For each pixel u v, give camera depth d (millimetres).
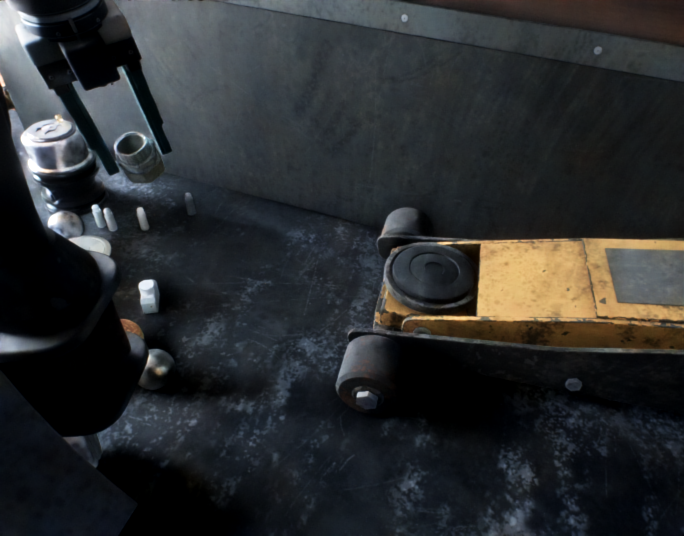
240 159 773
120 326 285
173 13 655
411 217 679
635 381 494
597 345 500
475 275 579
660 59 505
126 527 433
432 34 563
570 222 654
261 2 605
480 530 449
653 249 541
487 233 708
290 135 714
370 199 738
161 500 452
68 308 233
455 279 560
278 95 680
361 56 608
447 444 510
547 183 631
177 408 521
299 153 729
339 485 472
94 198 754
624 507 473
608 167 592
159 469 472
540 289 530
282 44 632
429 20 555
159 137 511
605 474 496
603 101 549
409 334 524
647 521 464
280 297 649
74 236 690
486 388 563
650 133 554
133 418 510
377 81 621
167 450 487
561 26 518
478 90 587
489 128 611
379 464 489
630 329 477
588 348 484
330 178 739
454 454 502
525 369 517
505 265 570
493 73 569
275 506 454
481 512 461
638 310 480
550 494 477
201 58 684
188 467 476
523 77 561
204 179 826
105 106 797
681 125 538
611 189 608
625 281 510
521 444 515
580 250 564
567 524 458
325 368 570
